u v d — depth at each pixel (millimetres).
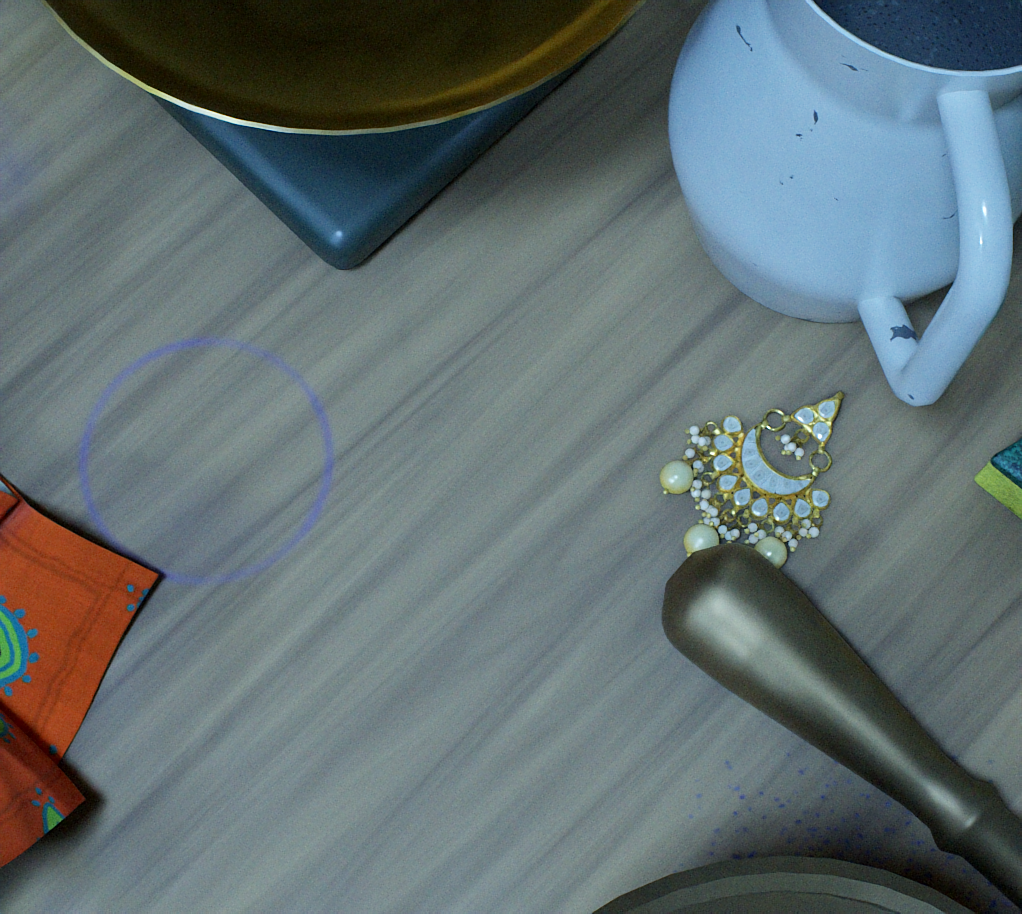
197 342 578
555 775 548
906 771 526
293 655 555
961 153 429
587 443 573
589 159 597
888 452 576
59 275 582
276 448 570
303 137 572
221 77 458
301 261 585
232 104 451
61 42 602
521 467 571
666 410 577
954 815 524
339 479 568
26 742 527
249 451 570
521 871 541
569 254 589
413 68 464
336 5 475
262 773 546
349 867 539
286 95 458
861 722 526
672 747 551
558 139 598
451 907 538
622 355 581
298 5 474
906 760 526
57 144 593
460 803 545
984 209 424
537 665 556
